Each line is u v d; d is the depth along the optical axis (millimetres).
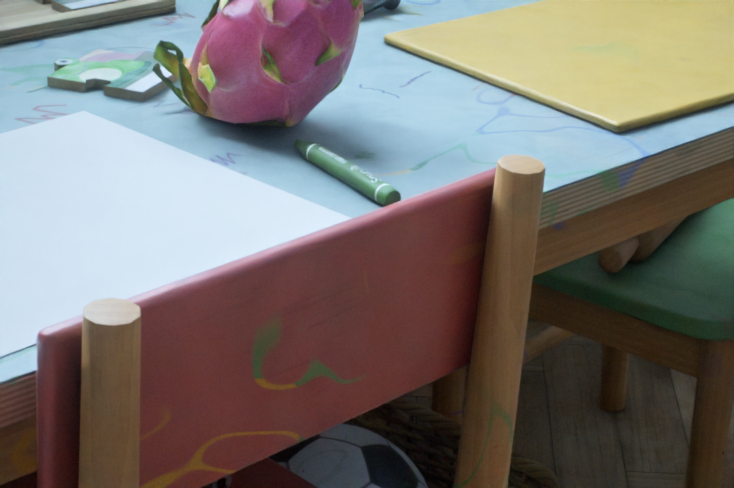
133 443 682
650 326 1278
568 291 1289
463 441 874
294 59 917
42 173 896
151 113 984
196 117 980
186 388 726
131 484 689
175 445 734
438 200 801
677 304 1248
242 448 766
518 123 985
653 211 1039
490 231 826
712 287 1276
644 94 1017
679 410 1655
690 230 1370
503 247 821
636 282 1280
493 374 850
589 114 986
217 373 736
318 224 846
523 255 824
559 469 1551
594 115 984
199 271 794
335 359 789
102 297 767
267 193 880
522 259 824
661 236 1313
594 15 1160
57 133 949
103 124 964
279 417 776
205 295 714
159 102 1001
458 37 1107
